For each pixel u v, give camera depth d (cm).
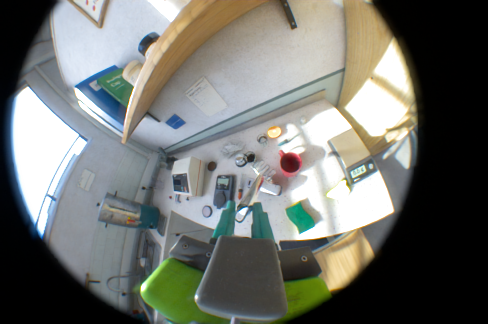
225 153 59.2
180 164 60.8
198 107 52.2
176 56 17.7
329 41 13.7
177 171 58.3
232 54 29.8
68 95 34.3
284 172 27.5
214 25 14.7
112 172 67.0
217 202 39.7
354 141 14.2
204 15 7.9
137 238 51.3
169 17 11.6
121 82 27.3
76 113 43.8
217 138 72.9
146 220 49.6
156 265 27.2
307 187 23.0
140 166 96.6
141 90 16.8
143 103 27.0
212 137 72.5
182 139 82.8
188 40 13.8
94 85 20.0
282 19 15.6
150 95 28.7
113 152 75.0
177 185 54.9
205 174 61.1
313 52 20.2
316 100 35.0
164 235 45.2
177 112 57.3
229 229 6.1
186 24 8.1
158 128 73.3
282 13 14.0
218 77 38.2
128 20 15.6
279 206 25.9
